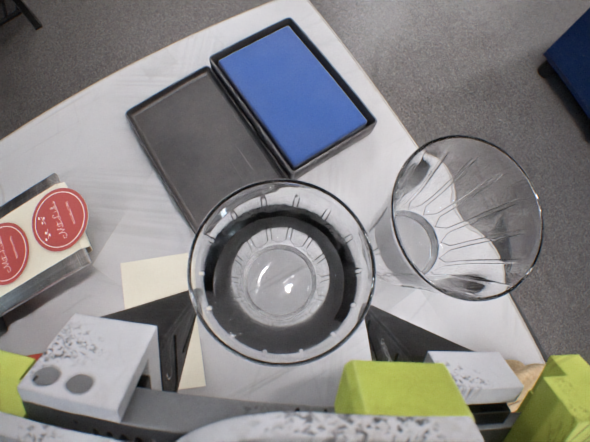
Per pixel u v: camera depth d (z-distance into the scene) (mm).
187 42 266
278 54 250
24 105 1225
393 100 1269
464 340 225
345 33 1328
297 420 53
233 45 248
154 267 228
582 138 1277
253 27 271
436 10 1377
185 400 71
